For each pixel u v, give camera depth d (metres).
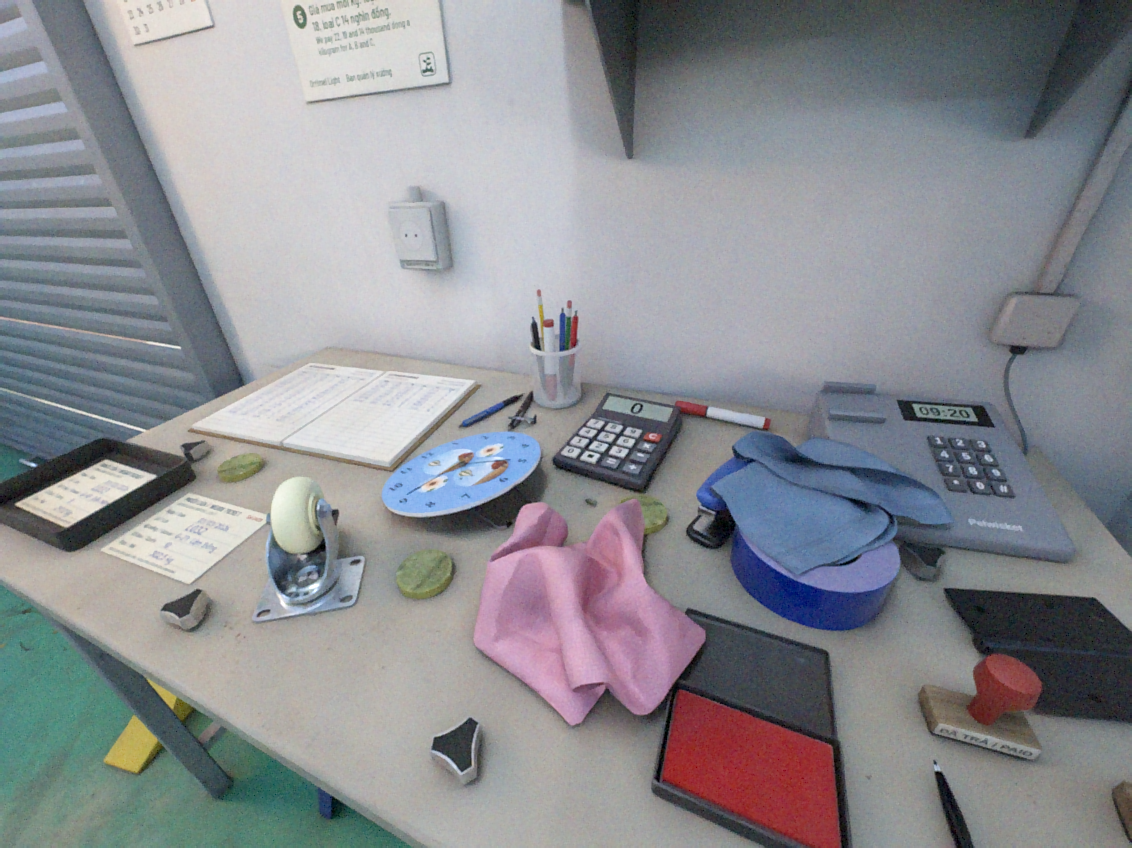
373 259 0.907
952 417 0.540
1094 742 0.307
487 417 0.733
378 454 0.636
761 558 0.396
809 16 0.503
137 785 0.969
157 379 1.364
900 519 0.456
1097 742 0.307
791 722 0.313
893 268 0.579
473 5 0.628
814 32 0.507
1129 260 0.493
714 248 0.650
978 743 0.304
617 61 0.521
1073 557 0.438
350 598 0.442
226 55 0.822
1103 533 0.461
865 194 0.555
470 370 0.898
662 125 0.606
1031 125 0.470
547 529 0.436
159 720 0.808
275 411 0.770
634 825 0.283
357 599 0.441
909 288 0.582
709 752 0.302
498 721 0.339
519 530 0.424
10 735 1.071
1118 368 0.538
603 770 0.309
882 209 0.556
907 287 0.582
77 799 0.953
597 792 0.298
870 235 0.572
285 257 1.002
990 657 0.294
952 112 0.494
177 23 0.826
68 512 0.572
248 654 0.397
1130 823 0.264
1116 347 0.530
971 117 0.490
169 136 0.971
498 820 0.289
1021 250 0.523
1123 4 0.366
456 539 0.503
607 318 0.766
